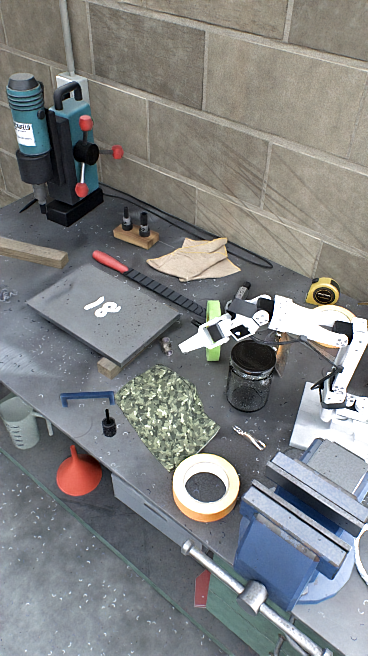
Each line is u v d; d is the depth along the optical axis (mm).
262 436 1004
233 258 1414
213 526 873
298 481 719
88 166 1477
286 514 686
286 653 1012
